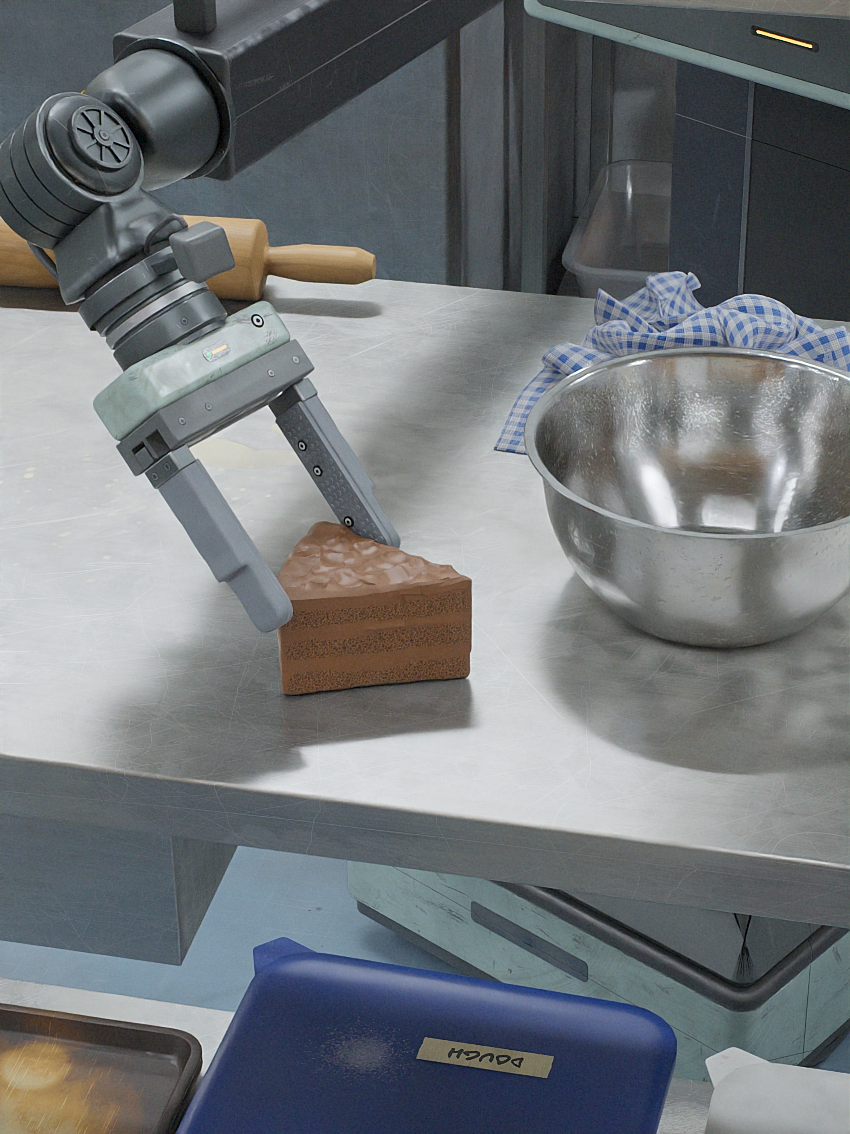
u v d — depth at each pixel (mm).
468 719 1434
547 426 1523
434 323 1835
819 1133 1986
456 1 1704
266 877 2765
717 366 1579
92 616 1525
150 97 1458
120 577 1560
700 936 2334
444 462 1671
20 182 1418
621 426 1580
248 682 1467
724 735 1419
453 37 2630
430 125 2660
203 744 1418
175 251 1376
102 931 1556
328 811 1381
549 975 2477
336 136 2690
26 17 2699
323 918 2708
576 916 2413
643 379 1575
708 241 2477
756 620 1449
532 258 2998
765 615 1445
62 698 1455
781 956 2337
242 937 2684
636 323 1785
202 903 1587
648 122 3402
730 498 1595
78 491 1645
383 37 1633
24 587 1552
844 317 2405
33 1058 2197
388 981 2060
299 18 1543
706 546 1410
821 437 1569
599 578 1465
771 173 2395
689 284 1814
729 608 1437
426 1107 1942
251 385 1434
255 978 2063
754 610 1440
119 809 1412
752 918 2321
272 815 1391
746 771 1392
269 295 1874
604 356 1746
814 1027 2429
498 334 1819
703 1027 2358
